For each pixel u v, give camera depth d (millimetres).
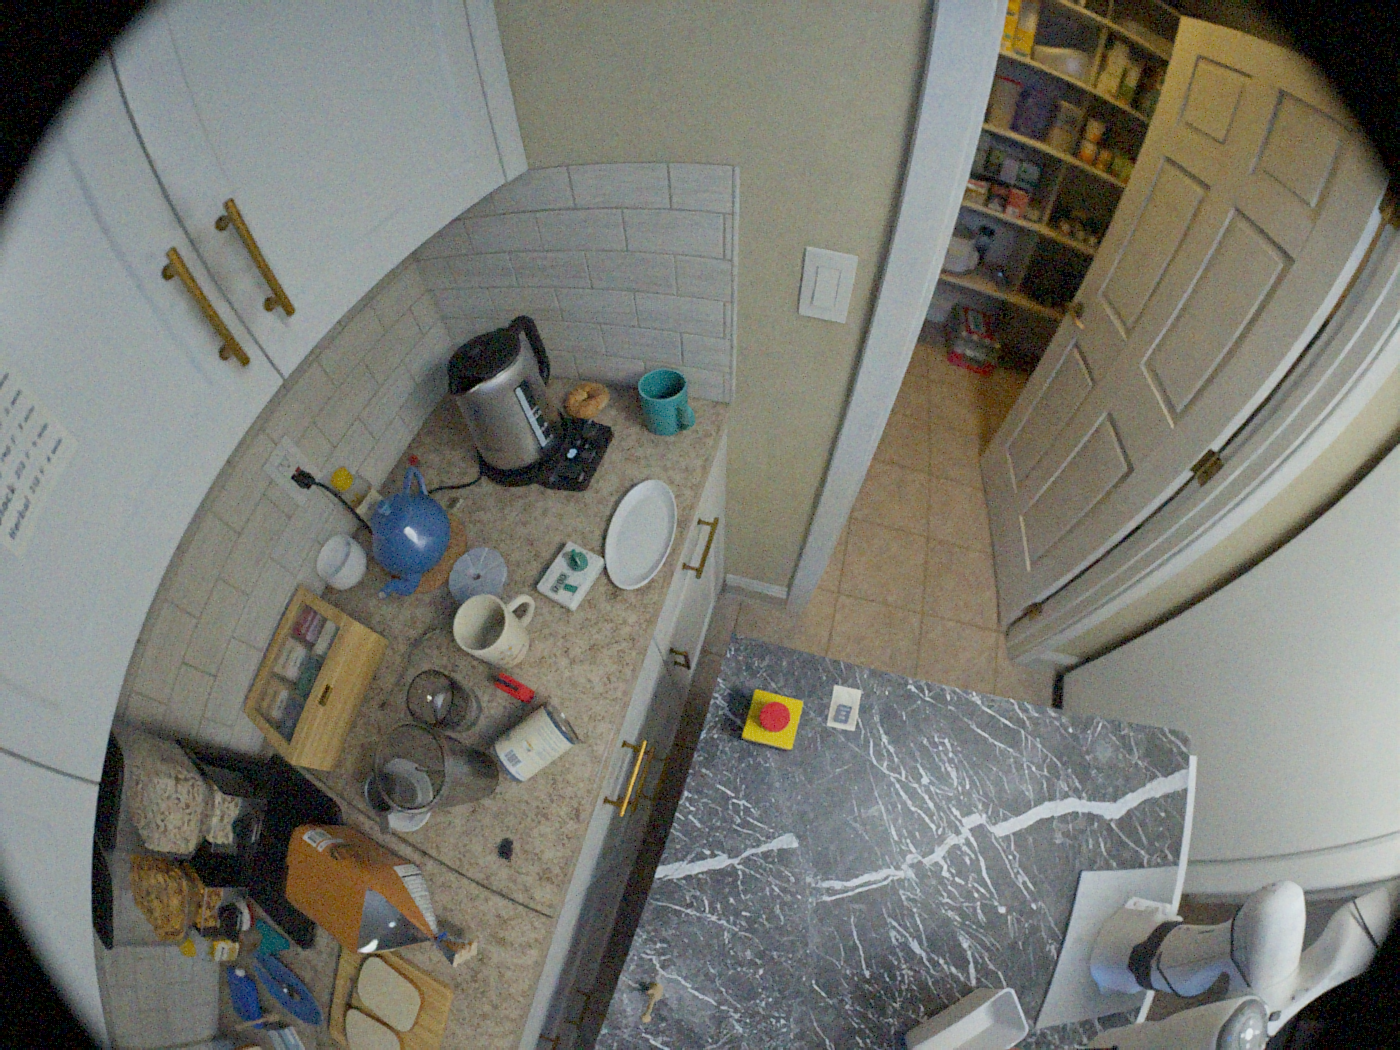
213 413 243
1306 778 300
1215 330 547
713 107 409
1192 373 649
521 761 532
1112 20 497
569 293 726
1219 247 464
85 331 98
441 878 501
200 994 239
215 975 301
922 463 1944
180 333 186
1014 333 2300
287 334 296
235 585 509
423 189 382
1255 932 146
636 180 518
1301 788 304
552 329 810
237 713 516
